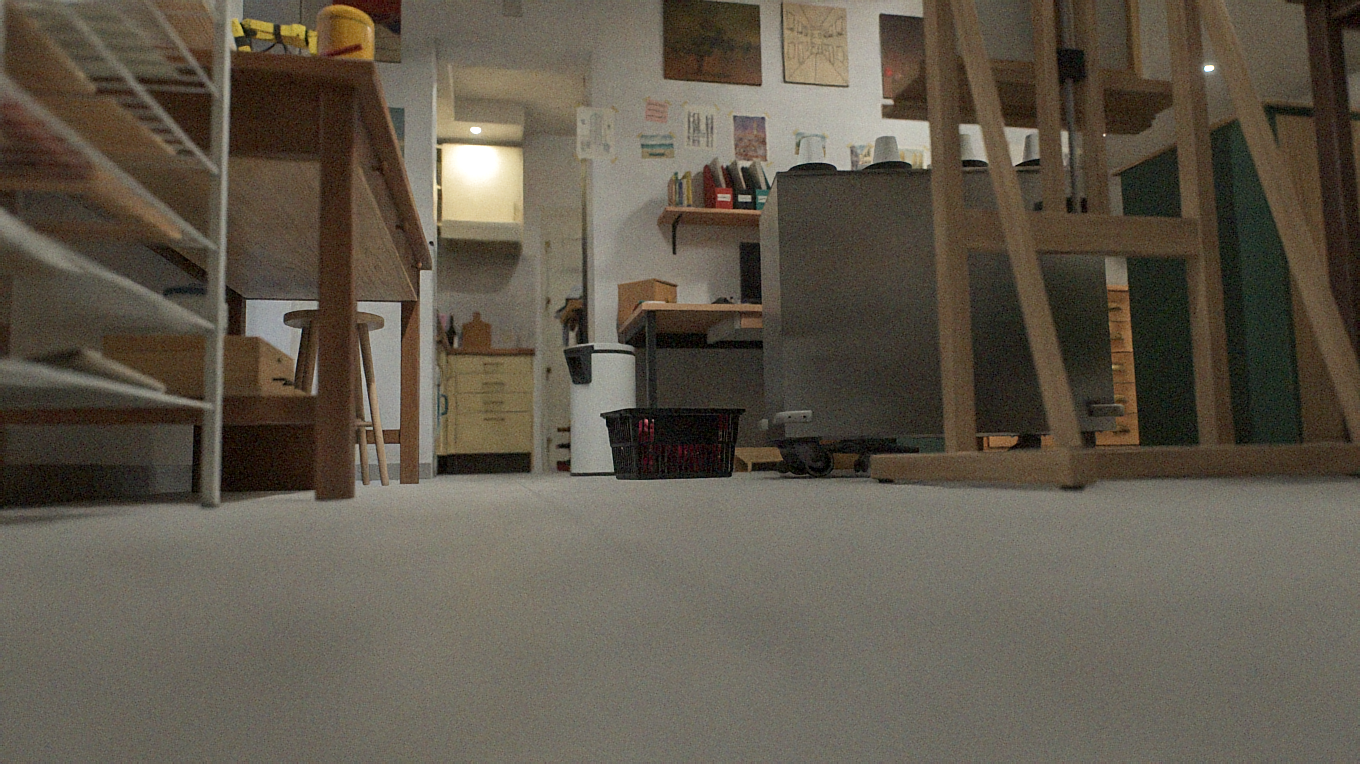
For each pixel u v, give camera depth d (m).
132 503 1.633
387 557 0.533
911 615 0.298
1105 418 2.417
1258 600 0.312
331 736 0.177
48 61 1.005
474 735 0.176
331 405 1.547
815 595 0.347
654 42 4.680
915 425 2.412
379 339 4.236
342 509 1.192
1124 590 0.342
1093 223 1.669
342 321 1.564
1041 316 1.342
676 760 0.158
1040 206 1.727
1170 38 1.788
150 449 2.351
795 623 0.288
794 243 2.457
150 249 2.247
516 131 6.502
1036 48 1.711
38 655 0.264
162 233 1.284
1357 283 1.542
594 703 0.197
